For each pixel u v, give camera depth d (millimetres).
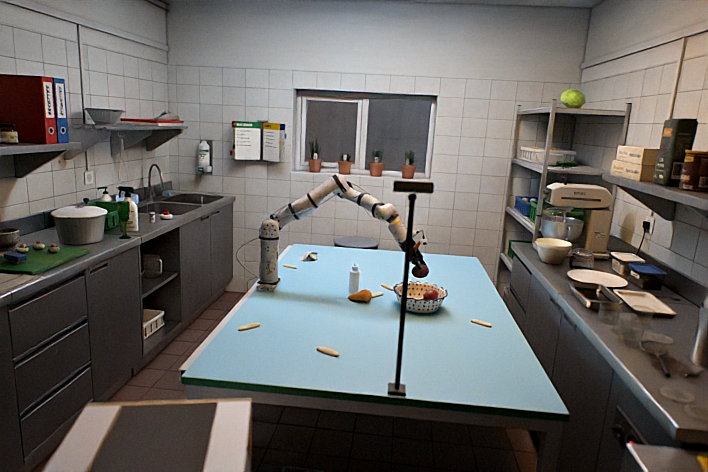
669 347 1706
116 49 3437
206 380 1677
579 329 1988
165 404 1359
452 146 4067
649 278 2345
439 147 4080
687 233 2284
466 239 4220
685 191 1829
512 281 3173
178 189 4401
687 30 2379
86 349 2409
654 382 1457
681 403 1350
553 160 3346
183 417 1376
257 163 4273
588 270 2524
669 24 2586
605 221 2820
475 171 4090
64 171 3002
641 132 2803
